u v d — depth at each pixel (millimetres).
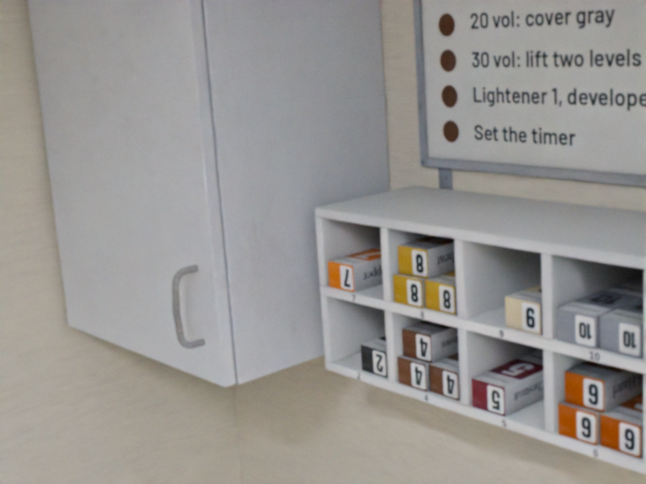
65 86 1432
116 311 1446
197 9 1174
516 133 1222
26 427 1565
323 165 1325
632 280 1089
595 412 1002
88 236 1467
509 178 1249
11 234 1511
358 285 1245
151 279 1353
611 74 1108
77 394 1616
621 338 962
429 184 1353
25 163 1512
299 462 1706
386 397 1504
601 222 1072
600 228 1045
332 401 1605
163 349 1364
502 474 1354
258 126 1249
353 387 1558
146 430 1709
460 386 1133
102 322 1486
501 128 1238
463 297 1103
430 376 1172
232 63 1213
